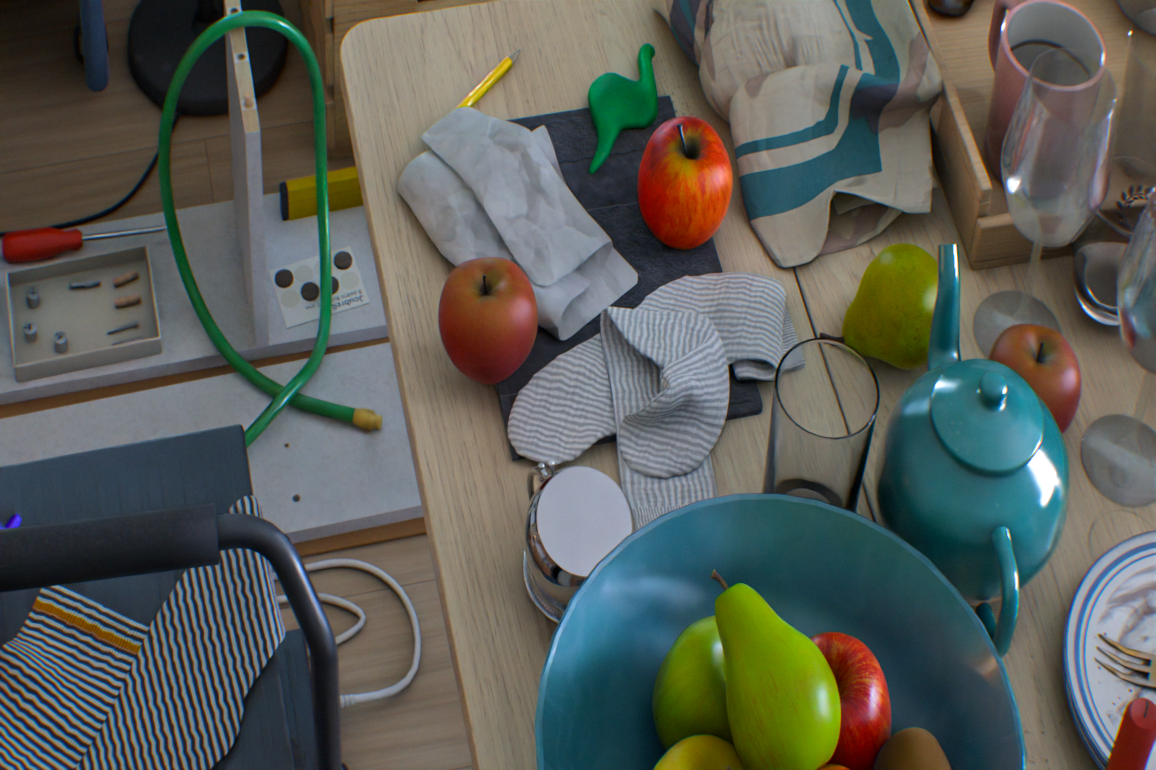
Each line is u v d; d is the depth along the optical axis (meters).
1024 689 1.476
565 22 1.789
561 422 1.562
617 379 1.577
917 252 1.584
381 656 2.374
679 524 1.436
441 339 1.561
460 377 1.589
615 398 1.568
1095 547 1.542
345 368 2.553
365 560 2.439
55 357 2.507
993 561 1.441
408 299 1.625
